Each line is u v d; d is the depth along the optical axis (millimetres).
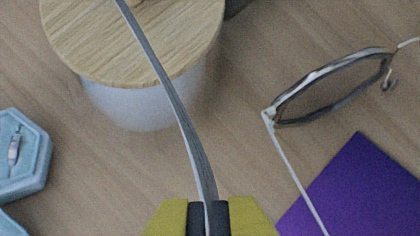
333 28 573
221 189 549
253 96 563
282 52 569
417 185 547
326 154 554
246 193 548
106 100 523
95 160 553
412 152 554
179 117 155
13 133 536
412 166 552
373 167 549
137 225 544
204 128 558
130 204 547
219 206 146
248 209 141
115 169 552
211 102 562
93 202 547
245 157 554
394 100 562
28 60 568
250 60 568
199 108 561
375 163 550
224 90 564
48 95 563
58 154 554
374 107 561
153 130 552
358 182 547
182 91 521
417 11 576
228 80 565
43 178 542
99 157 554
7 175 530
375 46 570
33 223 544
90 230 543
